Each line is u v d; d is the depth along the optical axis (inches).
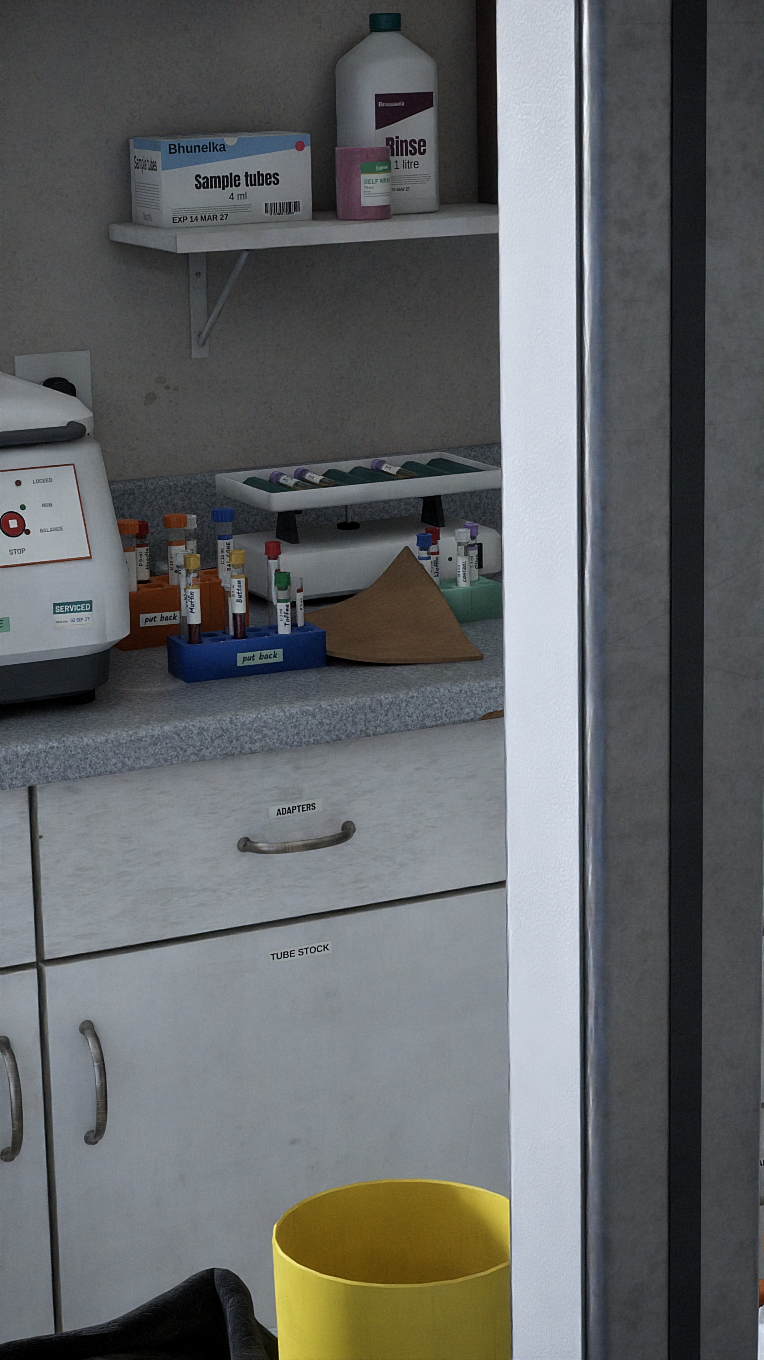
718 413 24.80
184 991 106.15
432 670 108.86
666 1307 26.41
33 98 122.09
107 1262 106.90
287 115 127.33
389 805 108.46
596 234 24.00
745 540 25.17
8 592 100.92
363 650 111.33
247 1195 108.99
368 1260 51.49
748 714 25.54
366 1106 110.55
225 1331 53.11
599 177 23.89
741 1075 26.28
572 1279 26.36
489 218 124.38
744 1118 26.39
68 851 103.02
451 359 133.23
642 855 25.33
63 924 103.48
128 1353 52.68
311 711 104.47
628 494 24.56
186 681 107.67
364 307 130.77
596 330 24.18
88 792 102.92
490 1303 47.80
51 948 103.45
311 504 118.89
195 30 124.69
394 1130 111.32
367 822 108.18
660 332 24.39
